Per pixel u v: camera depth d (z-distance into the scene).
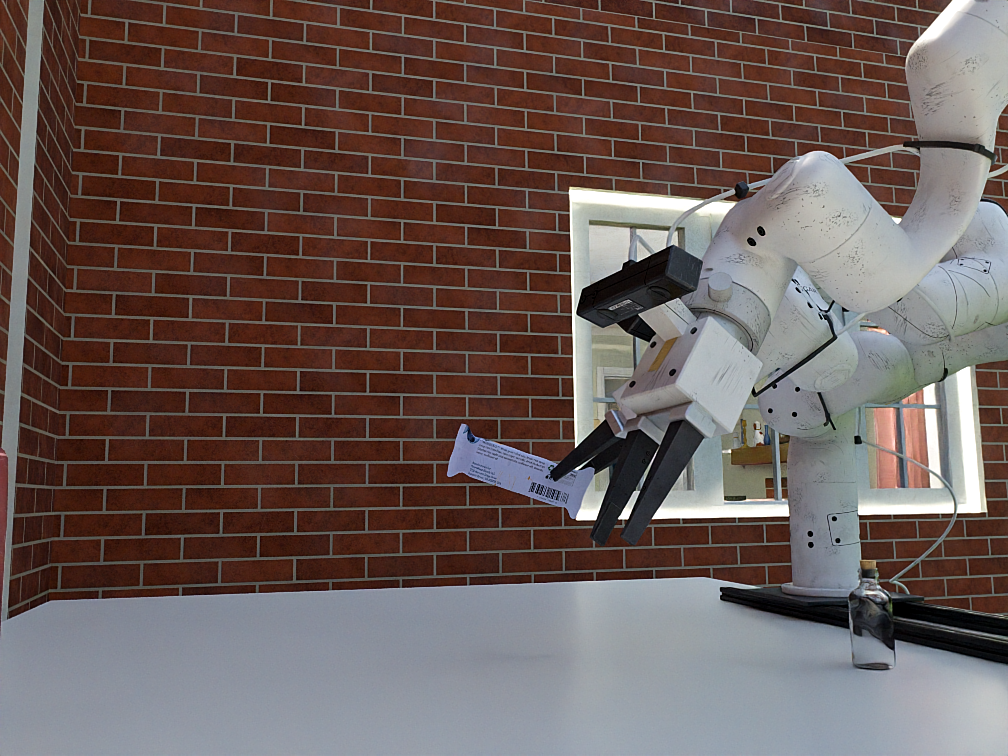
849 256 0.692
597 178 3.334
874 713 0.688
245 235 2.948
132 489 2.754
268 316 2.935
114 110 2.884
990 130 0.677
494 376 3.123
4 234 2.196
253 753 0.599
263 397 2.898
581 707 0.719
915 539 3.517
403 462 2.996
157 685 0.825
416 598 1.520
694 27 3.538
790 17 3.674
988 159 0.687
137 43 2.931
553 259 3.242
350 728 0.662
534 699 0.749
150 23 2.951
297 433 2.913
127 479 2.754
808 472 1.277
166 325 2.843
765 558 3.324
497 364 3.132
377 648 1.015
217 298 2.898
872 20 3.790
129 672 0.890
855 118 3.699
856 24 3.764
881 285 0.702
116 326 2.802
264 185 2.987
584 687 0.794
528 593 1.578
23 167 2.319
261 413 2.889
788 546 3.357
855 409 1.309
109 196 2.846
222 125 2.974
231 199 2.951
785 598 1.233
